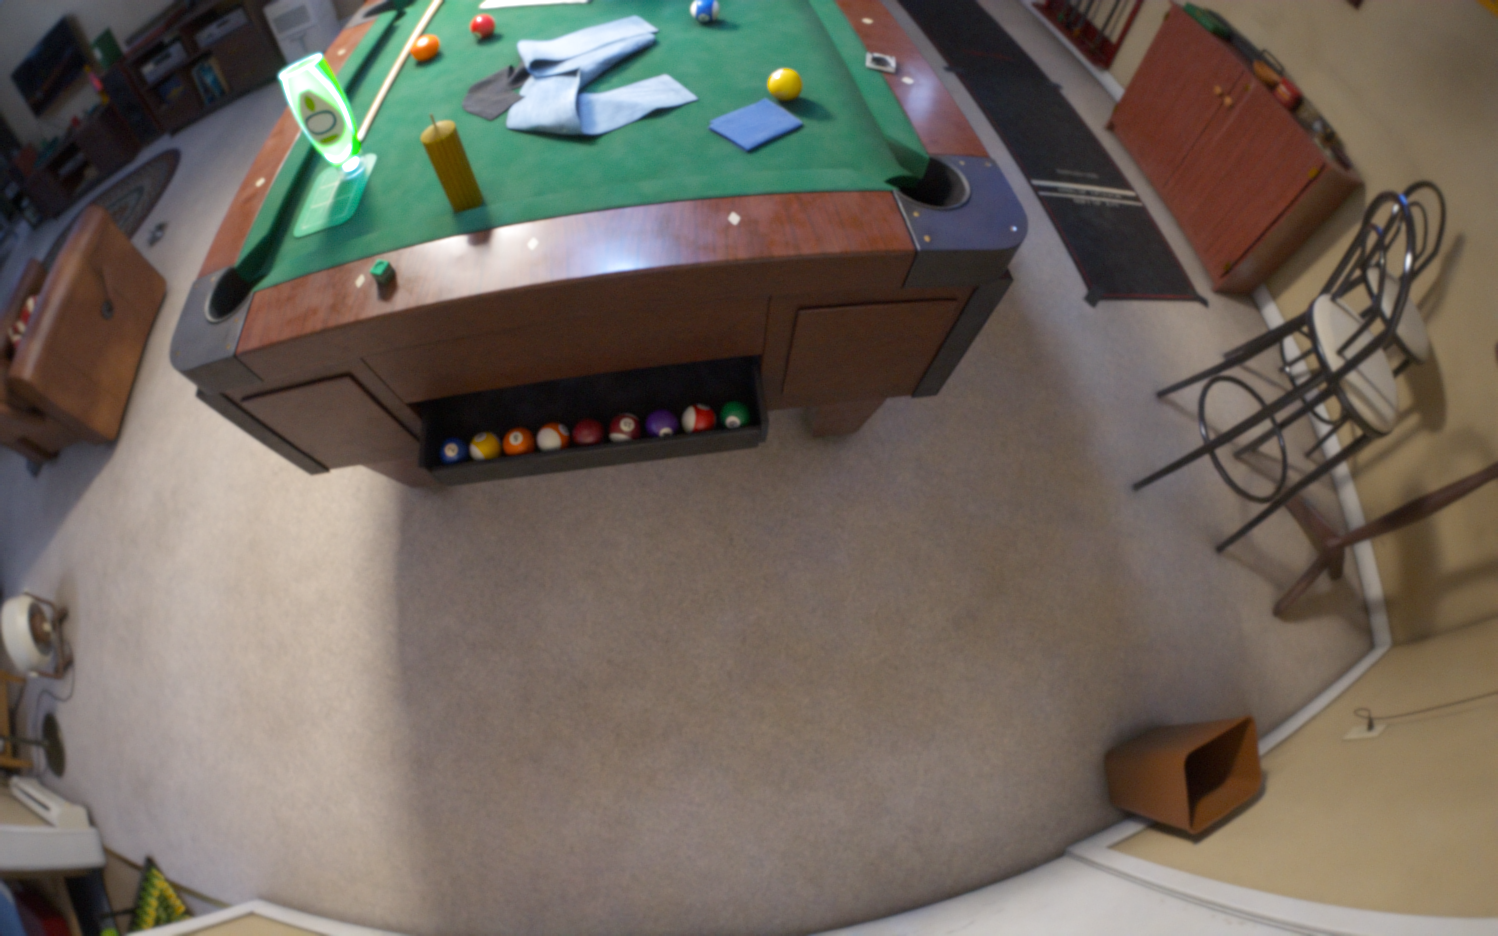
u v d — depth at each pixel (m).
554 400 0.964
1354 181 1.129
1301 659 1.264
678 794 1.100
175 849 0.772
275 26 1.879
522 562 1.274
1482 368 0.792
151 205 1.759
